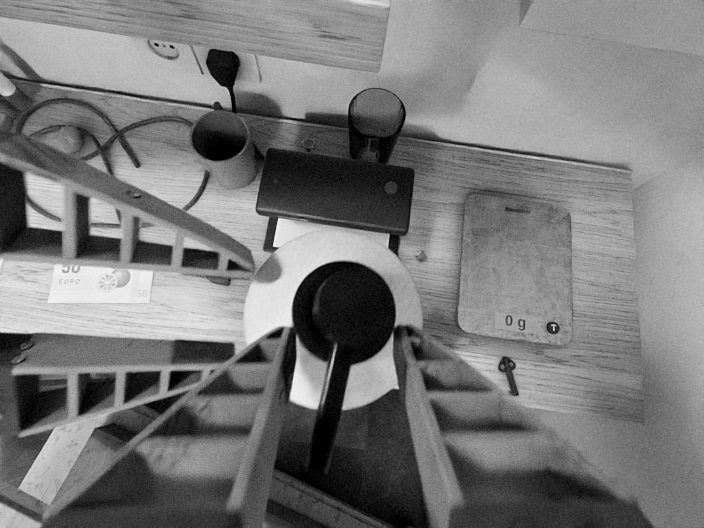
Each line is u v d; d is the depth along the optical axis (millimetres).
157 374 150
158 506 78
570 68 501
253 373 100
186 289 586
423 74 543
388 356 141
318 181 522
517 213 625
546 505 61
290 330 119
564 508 61
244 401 87
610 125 592
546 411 943
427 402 86
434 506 73
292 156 527
